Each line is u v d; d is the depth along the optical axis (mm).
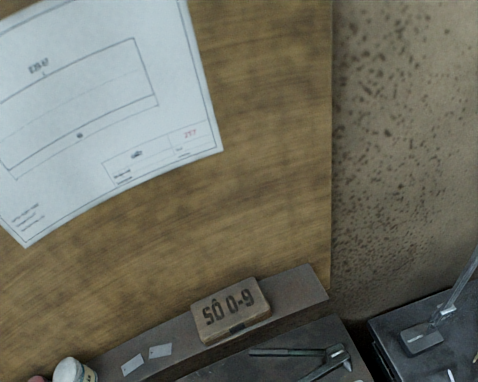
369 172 448
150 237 364
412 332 712
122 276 397
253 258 497
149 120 225
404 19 212
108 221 308
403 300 970
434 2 193
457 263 874
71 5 101
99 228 309
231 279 521
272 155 332
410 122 370
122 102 194
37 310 355
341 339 792
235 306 508
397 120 361
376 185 481
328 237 523
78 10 106
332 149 384
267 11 165
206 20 157
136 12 127
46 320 380
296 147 332
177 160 284
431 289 977
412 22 216
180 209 349
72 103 169
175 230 375
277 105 268
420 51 256
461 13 206
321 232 504
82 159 223
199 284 495
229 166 323
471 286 790
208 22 159
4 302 305
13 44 101
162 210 337
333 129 351
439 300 776
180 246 405
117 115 203
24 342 386
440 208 599
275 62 218
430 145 423
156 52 166
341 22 208
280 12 169
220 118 259
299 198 417
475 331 739
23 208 226
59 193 239
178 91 211
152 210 329
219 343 515
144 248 375
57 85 147
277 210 422
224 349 790
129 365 509
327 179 401
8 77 118
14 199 210
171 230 372
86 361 517
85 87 163
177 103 222
